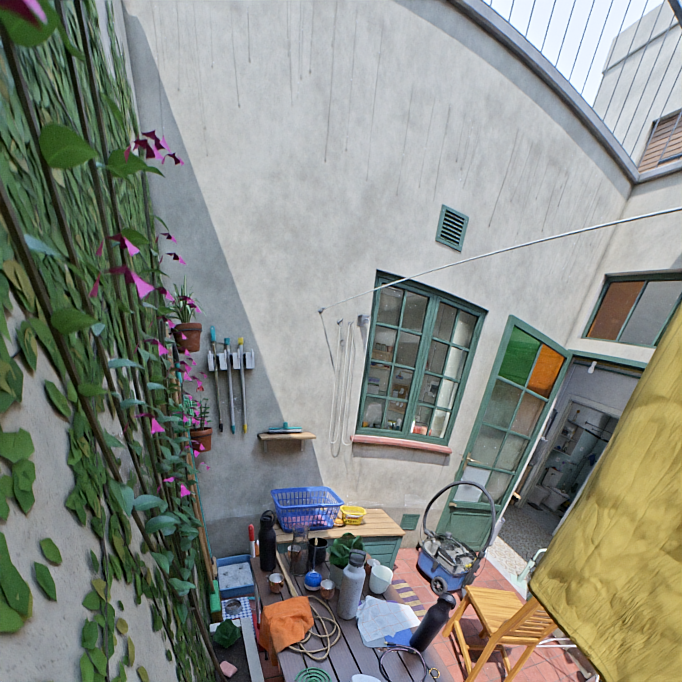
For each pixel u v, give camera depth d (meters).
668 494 0.194
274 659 0.966
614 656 0.346
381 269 0.737
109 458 0.210
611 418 2.902
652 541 0.240
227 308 0.836
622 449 0.229
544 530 3.480
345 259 0.695
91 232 0.146
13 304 0.092
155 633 0.522
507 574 2.496
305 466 1.741
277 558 1.151
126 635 0.374
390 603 1.019
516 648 1.886
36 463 0.168
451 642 1.885
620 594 0.316
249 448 1.548
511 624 1.206
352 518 1.857
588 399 1.999
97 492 0.289
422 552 2.180
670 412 0.149
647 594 0.268
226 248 0.598
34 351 0.126
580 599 0.389
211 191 0.396
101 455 0.304
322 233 0.588
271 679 1.667
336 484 1.908
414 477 1.952
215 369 1.073
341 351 1.120
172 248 0.550
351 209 0.502
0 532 0.130
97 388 0.136
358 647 0.910
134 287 0.339
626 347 0.676
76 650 0.236
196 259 0.612
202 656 1.050
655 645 0.265
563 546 0.401
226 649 1.455
